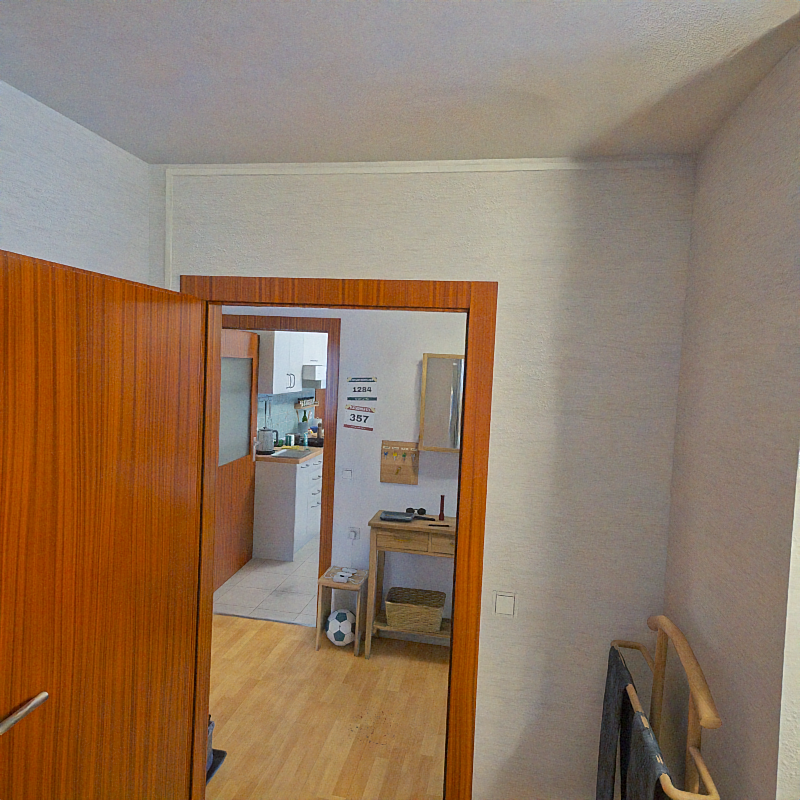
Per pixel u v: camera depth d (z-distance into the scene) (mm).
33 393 1271
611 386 1773
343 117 1548
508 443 1840
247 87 1407
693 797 1117
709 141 1603
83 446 1434
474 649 1881
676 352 1734
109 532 1552
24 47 1290
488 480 1857
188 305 1883
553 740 1859
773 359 1131
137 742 1750
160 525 1793
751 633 1168
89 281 1424
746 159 1334
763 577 1126
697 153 1699
